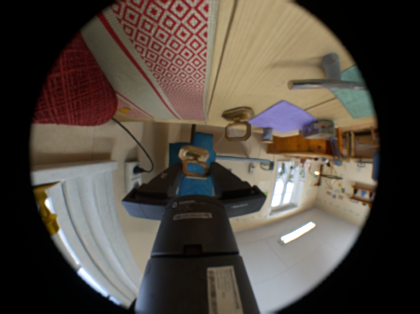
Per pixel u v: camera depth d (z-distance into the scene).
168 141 0.740
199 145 0.260
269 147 1.231
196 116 0.179
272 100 0.091
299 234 0.828
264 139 0.199
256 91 0.083
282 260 0.555
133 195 0.069
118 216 0.199
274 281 0.337
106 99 0.050
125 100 0.106
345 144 0.874
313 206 1.473
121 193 0.239
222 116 0.160
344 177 0.843
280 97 0.081
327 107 0.059
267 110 0.117
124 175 0.259
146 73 0.063
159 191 0.068
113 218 0.174
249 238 1.076
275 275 0.400
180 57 0.050
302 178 1.388
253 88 0.080
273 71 0.051
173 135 0.867
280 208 1.454
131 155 0.301
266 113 0.127
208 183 0.277
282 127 0.169
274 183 1.314
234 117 0.148
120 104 0.114
